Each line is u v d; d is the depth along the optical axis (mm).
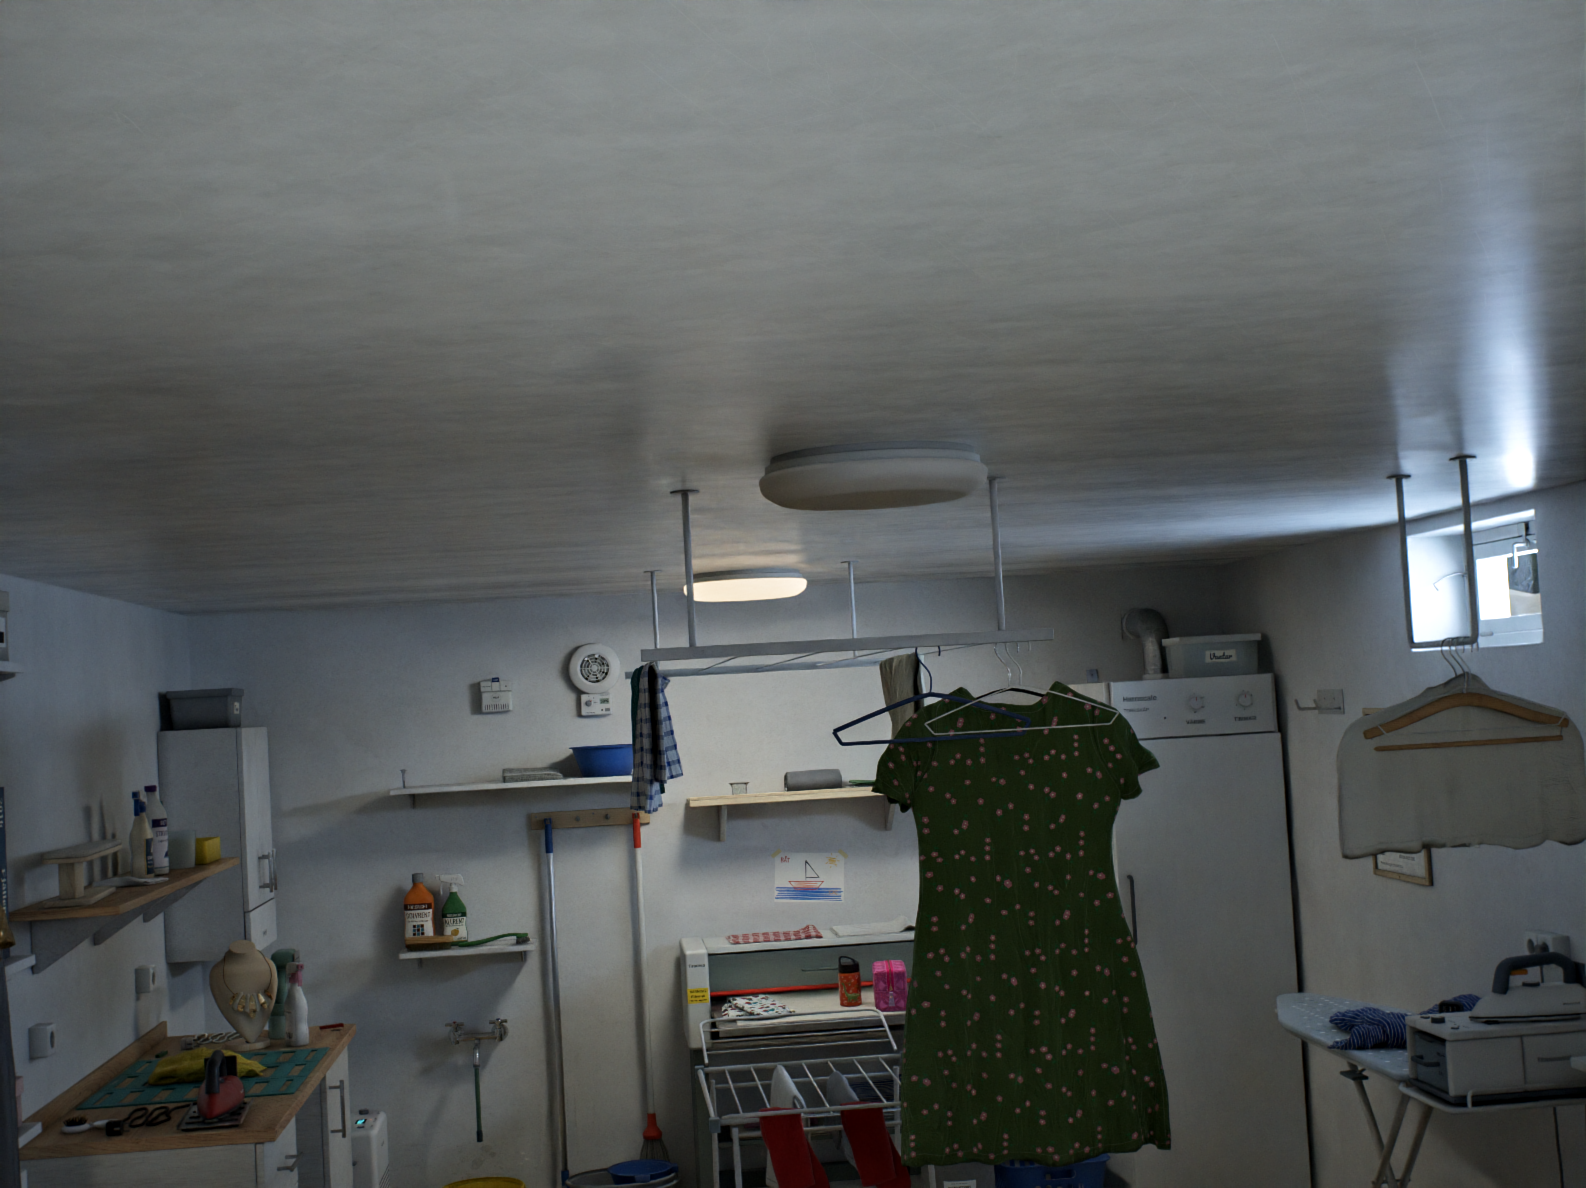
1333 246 1930
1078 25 1241
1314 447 3660
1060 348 2429
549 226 1679
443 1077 6986
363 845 7001
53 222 1577
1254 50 1310
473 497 3718
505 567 5523
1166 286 2082
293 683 7006
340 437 2846
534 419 2775
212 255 1716
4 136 1346
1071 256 1910
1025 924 4065
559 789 7079
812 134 1448
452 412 2671
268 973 5995
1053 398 2850
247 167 1453
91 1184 4695
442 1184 6967
